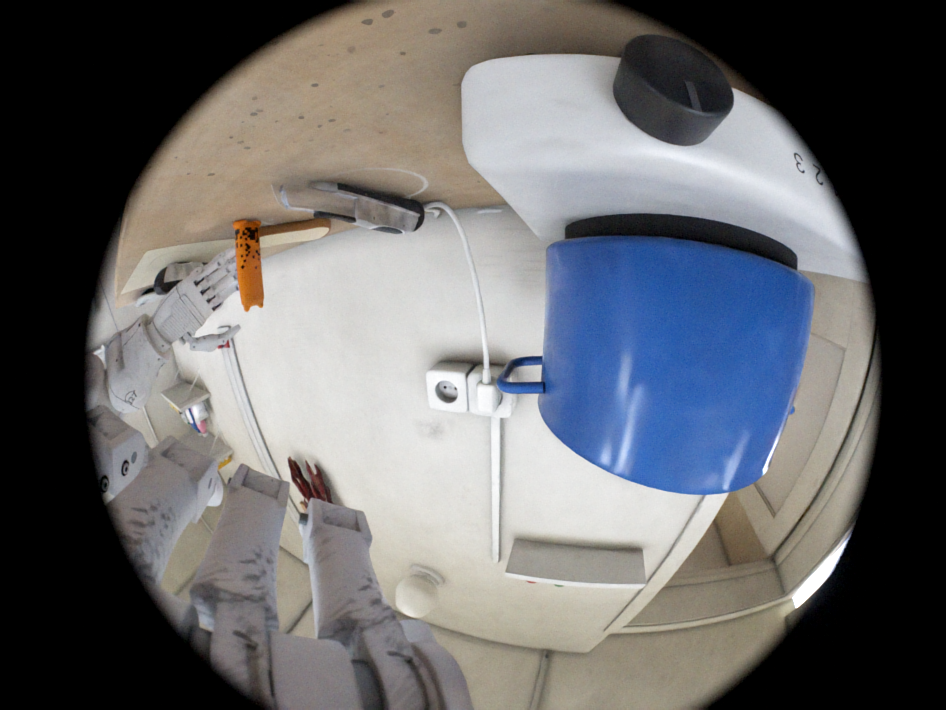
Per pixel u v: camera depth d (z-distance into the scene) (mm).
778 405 90
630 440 130
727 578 696
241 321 625
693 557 1264
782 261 77
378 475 651
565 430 171
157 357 184
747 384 90
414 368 499
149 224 84
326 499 807
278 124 74
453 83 77
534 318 407
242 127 61
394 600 1068
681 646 735
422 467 590
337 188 188
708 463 108
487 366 389
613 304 121
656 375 113
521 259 380
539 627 809
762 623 574
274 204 190
